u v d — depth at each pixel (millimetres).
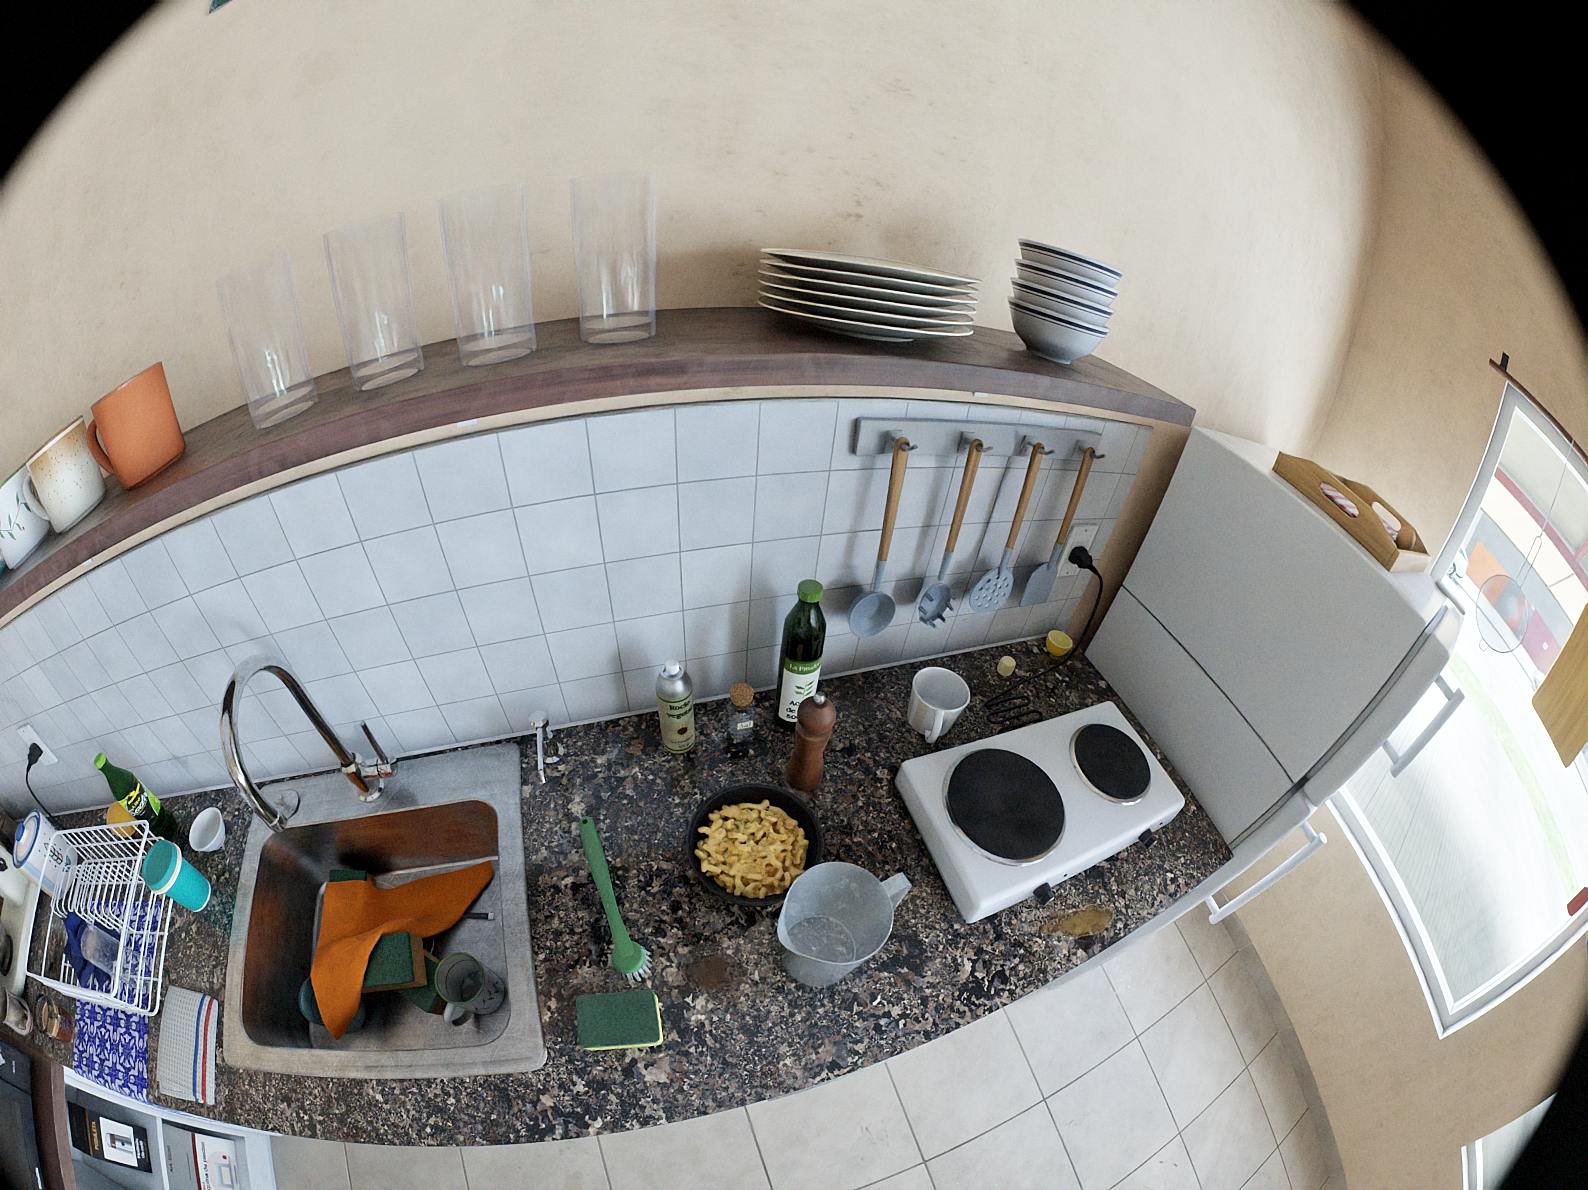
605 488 609
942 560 794
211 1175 488
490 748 826
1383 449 693
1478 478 412
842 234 464
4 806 417
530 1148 1012
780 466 654
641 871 706
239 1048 417
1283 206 411
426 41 190
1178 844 737
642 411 554
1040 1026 1284
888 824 773
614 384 323
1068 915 665
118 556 379
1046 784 732
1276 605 623
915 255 495
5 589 160
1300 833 1144
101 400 176
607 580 702
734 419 593
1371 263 463
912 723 893
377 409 277
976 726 910
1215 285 554
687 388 340
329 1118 400
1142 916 653
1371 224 371
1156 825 719
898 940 650
